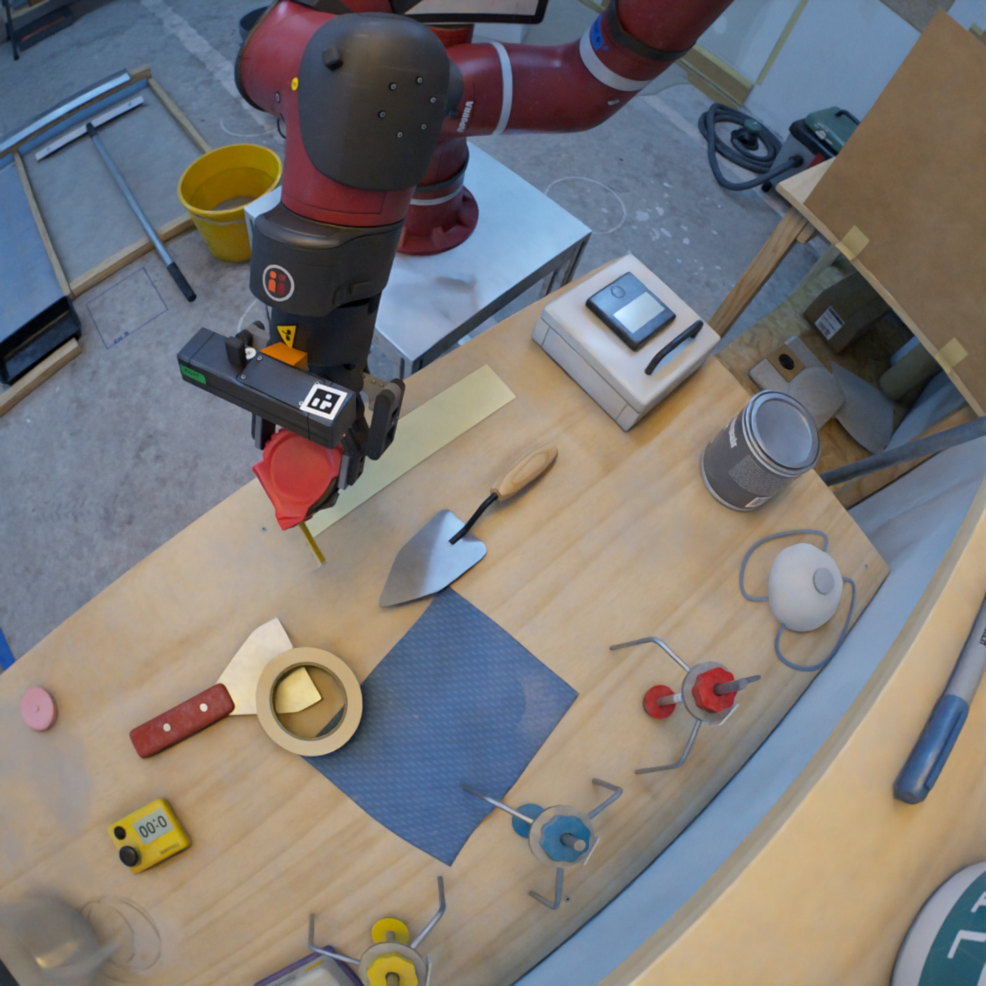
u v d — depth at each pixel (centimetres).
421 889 59.6
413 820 62.3
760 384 160.5
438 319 96.4
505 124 73.5
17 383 143.9
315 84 29.0
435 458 77.6
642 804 67.3
